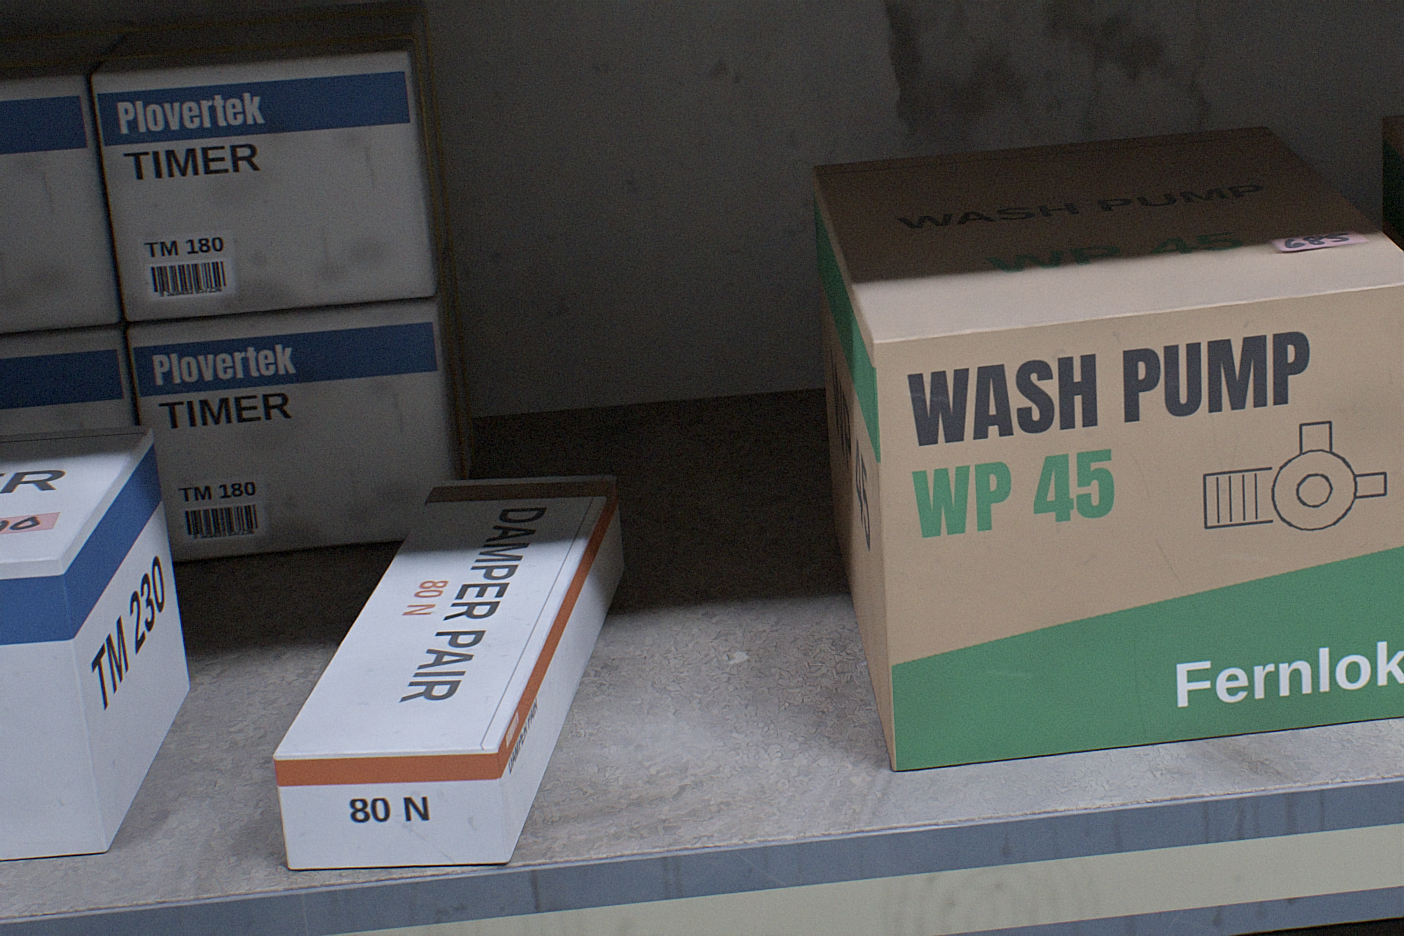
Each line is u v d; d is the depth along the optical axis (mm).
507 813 807
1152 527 843
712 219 1220
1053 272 871
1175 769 848
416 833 805
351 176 1022
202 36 1061
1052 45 1218
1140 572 847
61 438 903
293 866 809
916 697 848
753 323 1236
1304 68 1236
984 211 947
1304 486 847
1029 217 937
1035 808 827
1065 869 829
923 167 1010
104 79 999
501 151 1199
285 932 803
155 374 1031
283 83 1009
